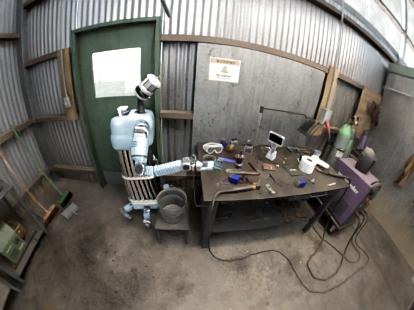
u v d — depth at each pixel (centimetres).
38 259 87.1
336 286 84.9
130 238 142.7
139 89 105.5
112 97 147.6
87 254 114.3
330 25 110.8
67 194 166.8
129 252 128.4
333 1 92.3
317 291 87.4
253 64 131.7
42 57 102.9
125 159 127.3
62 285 77.4
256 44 122.6
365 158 112.7
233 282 110.5
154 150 184.4
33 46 98.9
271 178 115.6
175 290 102.0
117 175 200.9
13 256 62.2
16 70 98.2
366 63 129.2
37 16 80.1
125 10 104.6
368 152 110.0
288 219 144.4
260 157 143.0
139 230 153.3
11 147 109.1
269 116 160.5
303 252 130.9
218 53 125.9
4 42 64.6
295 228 161.4
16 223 83.9
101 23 100.4
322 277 99.7
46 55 103.2
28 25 82.1
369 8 81.5
